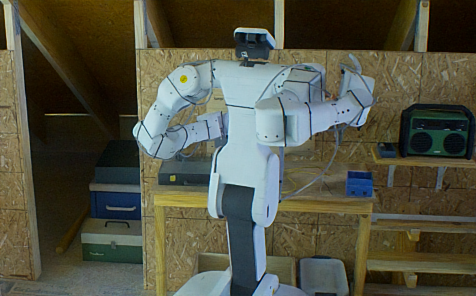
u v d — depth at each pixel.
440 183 2.943
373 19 3.435
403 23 3.122
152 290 3.497
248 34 2.352
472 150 2.712
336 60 2.888
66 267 3.783
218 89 3.050
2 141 3.414
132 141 4.338
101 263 3.806
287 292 2.666
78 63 4.292
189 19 3.689
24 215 3.526
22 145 3.407
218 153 2.467
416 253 3.027
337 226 3.137
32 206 3.564
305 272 3.069
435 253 3.011
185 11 3.600
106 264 3.791
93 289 3.541
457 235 3.004
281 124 2.051
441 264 2.911
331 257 3.195
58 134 5.636
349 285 3.220
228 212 2.476
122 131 5.491
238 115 2.389
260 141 2.091
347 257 3.175
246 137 2.389
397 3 3.236
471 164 2.702
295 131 2.035
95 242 3.790
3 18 3.893
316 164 3.022
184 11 3.601
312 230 3.174
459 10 3.210
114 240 3.759
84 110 5.447
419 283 3.127
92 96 4.645
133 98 5.056
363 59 2.857
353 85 2.097
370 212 2.681
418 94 2.845
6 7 3.185
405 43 3.133
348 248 3.159
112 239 3.760
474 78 2.759
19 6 3.279
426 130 2.742
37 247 3.660
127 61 4.365
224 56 3.005
